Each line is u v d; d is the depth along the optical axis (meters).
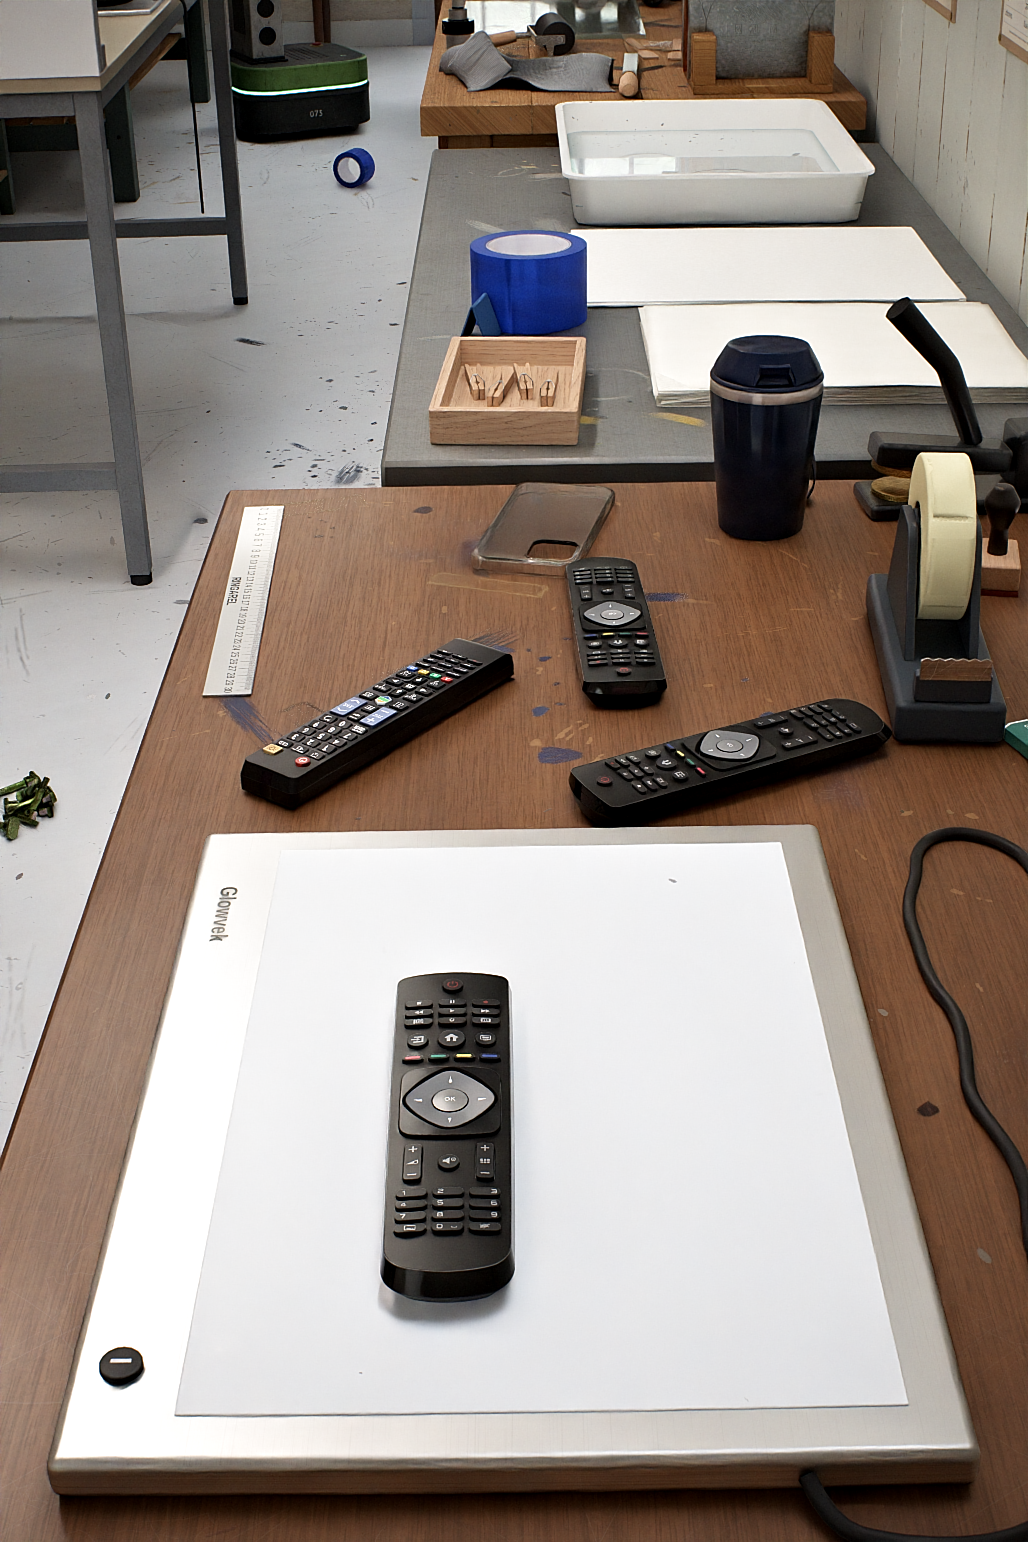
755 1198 0.769
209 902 0.964
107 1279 0.737
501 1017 0.847
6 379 4.518
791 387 1.341
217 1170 0.790
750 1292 0.724
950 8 2.165
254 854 1.003
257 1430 0.671
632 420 1.636
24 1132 0.845
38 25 2.984
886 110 2.582
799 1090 0.827
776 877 0.973
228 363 4.586
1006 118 1.947
